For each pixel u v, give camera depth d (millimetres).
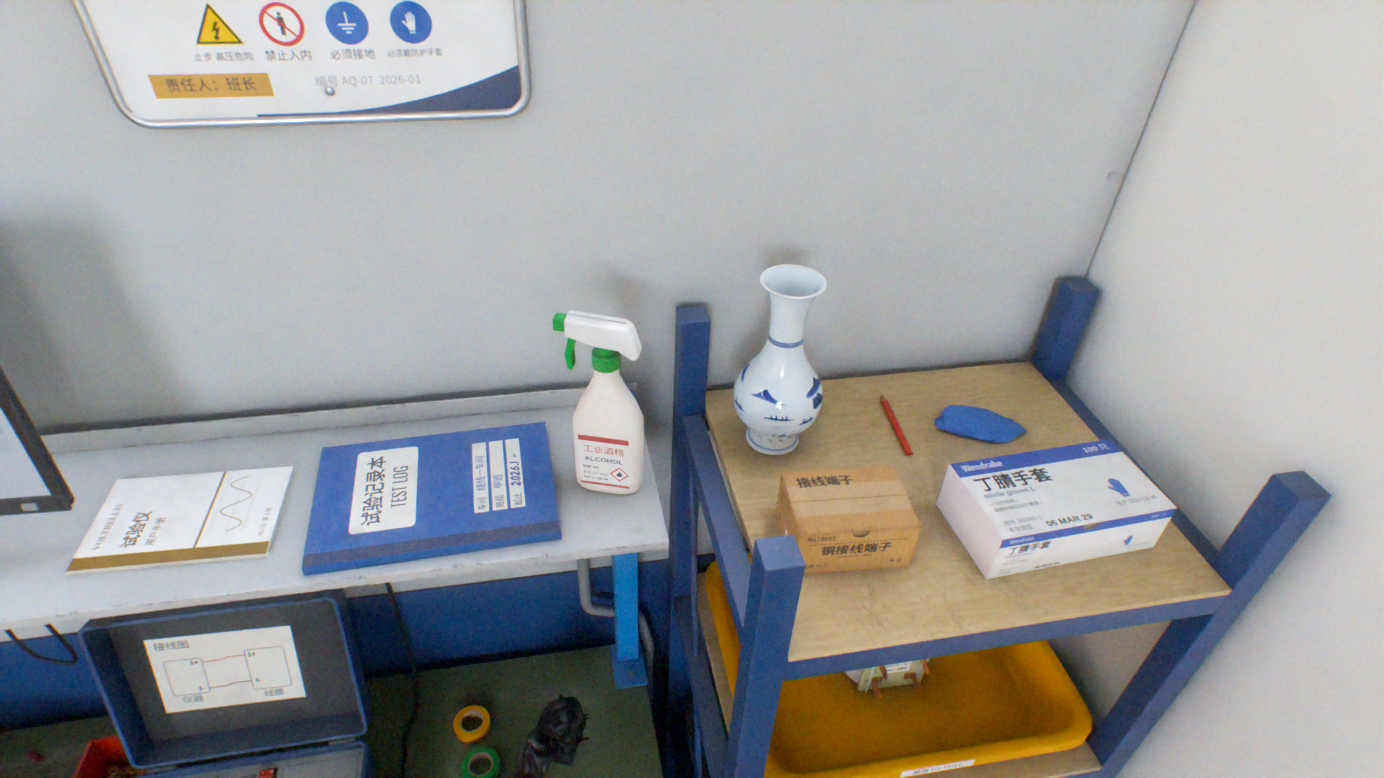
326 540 930
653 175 991
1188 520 1033
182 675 1211
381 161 919
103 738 1292
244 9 793
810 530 892
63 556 917
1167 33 1000
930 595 914
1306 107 858
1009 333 1265
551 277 1053
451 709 1430
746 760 972
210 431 1069
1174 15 987
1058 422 1164
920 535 985
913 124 1013
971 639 893
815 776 1102
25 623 856
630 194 1001
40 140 841
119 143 856
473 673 1487
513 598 1441
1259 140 915
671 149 974
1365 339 819
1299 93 864
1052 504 935
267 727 1274
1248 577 923
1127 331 1148
